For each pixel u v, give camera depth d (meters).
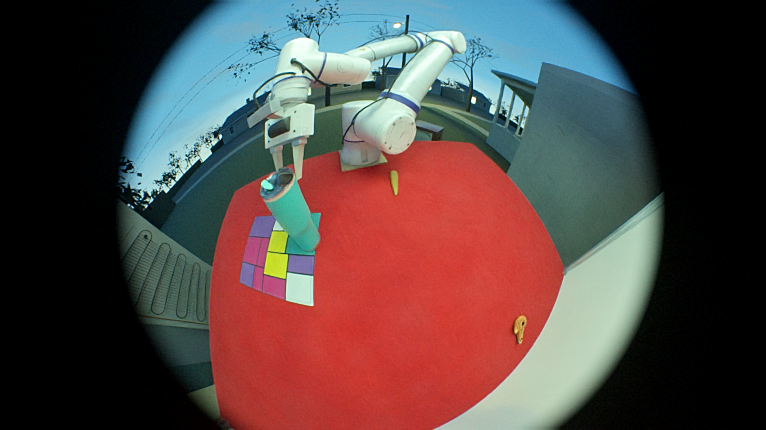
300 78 0.145
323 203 0.508
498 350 0.165
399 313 0.299
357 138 0.559
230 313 0.137
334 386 0.114
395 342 0.243
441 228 0.469
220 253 0.268
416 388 0.128
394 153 0.479
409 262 0.393
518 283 0.316
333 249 0.401
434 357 0.203
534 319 0.188
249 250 0.336
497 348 0.172
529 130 1.125
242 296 0.212
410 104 0.380
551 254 0.363
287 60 0.094
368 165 0.654
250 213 0.445
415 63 0.299
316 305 0.287
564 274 0.249
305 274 0.338
